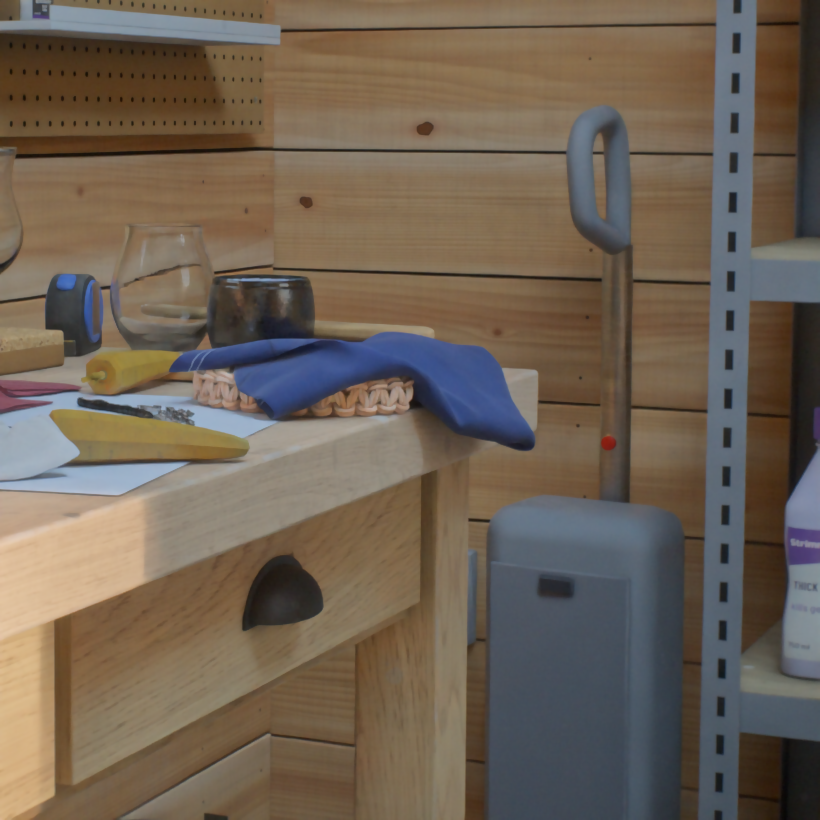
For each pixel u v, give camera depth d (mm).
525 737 2520
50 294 1946
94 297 1962
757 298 2225
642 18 2678
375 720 1827
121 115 2466
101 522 1196
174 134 2582
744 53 2209
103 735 1328
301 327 1803
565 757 2495
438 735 1809
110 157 2503
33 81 2296
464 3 2769
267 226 2881
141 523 1237
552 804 2509
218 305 1805
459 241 2797
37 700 1257
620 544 2443
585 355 2741
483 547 2815
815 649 2297
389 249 2837
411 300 2830
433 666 1802
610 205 2554
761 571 2671
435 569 1795
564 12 2717
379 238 2841
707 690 2275
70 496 1232
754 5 2202
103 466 1330
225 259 2775
